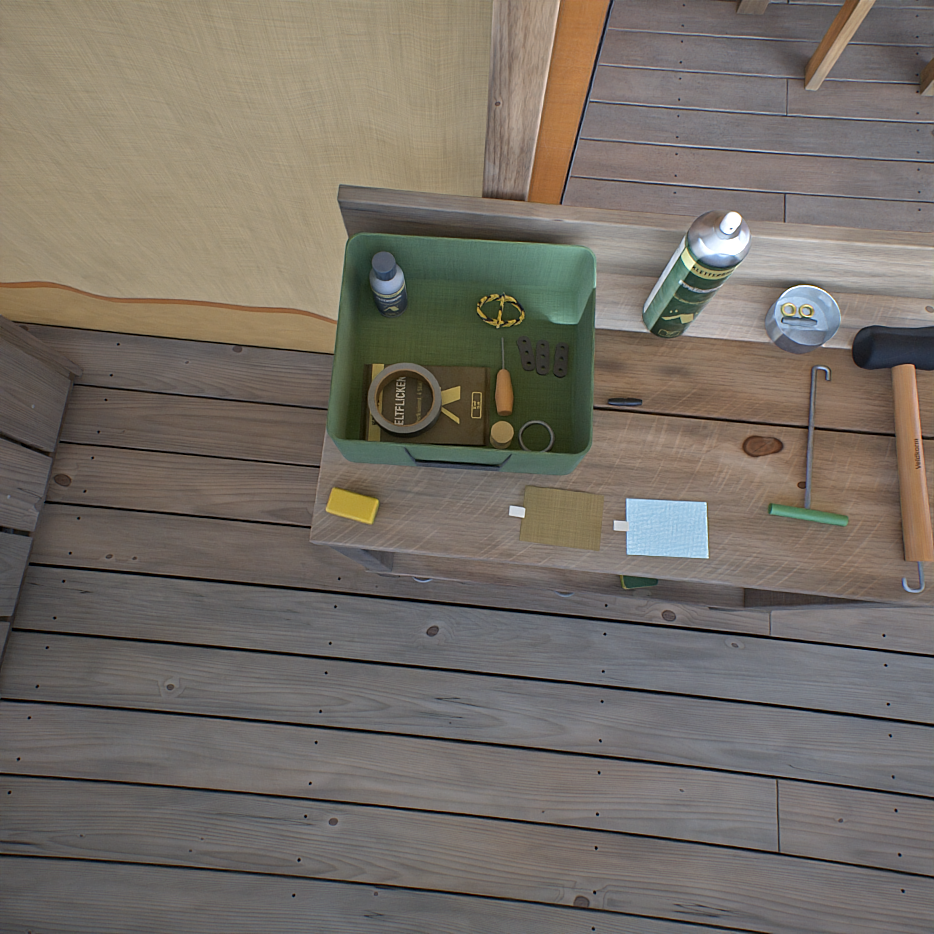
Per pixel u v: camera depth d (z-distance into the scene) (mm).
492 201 854
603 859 1467
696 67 1914
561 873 1460
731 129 1871
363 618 1576
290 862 1463
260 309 1508
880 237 845
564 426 910
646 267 936
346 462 901
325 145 955
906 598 866
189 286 1436
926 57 1919
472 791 1495
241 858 1465
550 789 1497
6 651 1558
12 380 1420
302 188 1042
